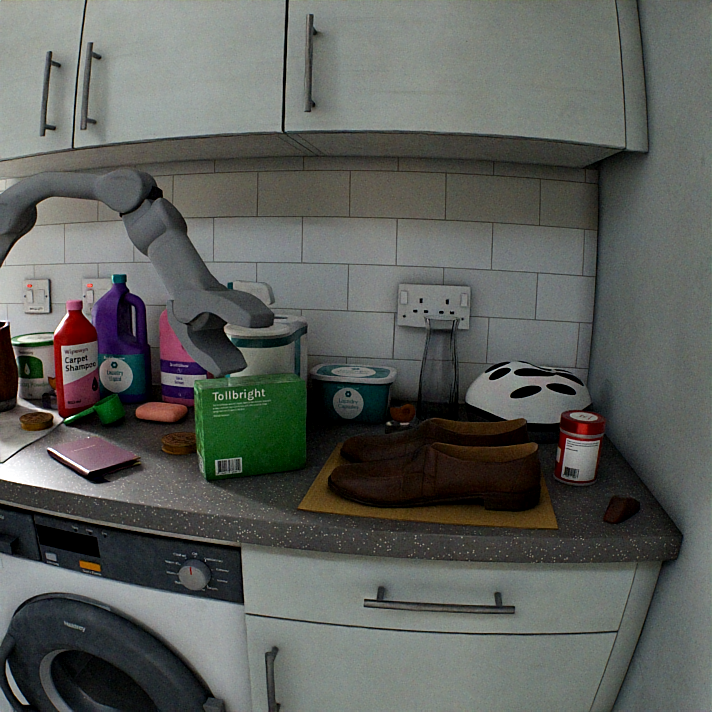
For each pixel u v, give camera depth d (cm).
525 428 87.8
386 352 130.8
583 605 75.2
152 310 137.3
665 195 79.2
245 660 89.0
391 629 80.6
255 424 87.7
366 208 125.4
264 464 89.6
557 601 75.6
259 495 82.6
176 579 87.2
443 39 86.4
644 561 73.0
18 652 92.9
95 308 121.5
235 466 87.8
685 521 67.4
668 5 66.7
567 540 69.5
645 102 83.3
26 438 99.3
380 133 93.1
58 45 95.8
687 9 60.6
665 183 78.9
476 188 121.0
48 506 80.7
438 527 73.8
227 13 90.5
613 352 107.1
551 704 79.3
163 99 95.2
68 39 95.3
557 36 83.2
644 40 79.8
